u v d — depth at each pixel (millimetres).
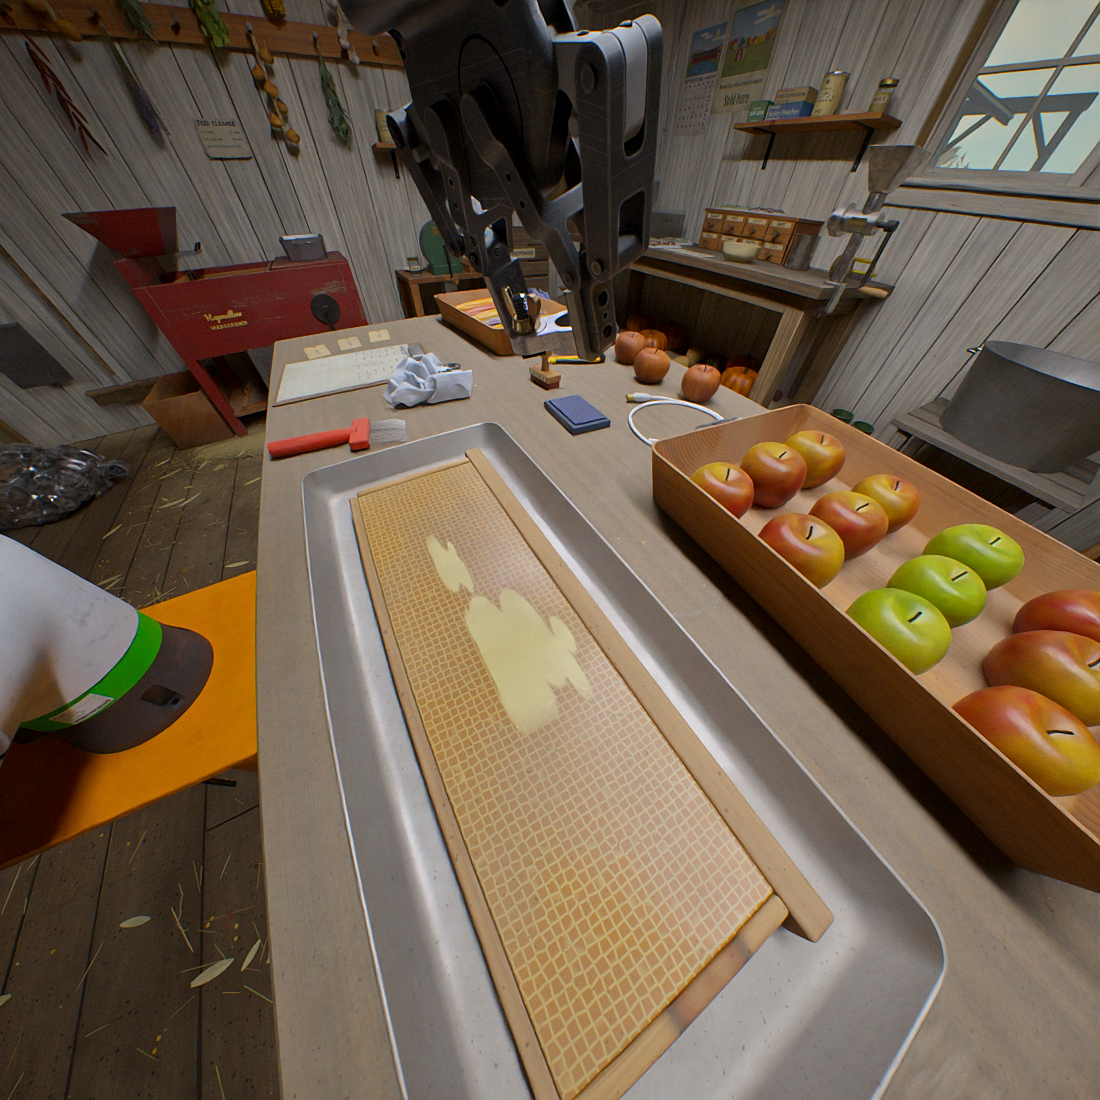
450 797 176
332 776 204
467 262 2298
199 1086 488
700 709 235
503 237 165
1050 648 211
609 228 104
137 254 1319
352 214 1889
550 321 184
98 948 584
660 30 74
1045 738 171
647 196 106
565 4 77
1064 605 245
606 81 74
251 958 600
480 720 204
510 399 554
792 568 243
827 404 1862
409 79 108
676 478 325
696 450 389
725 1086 124
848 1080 111
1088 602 236
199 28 1197
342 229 1914
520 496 385
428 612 253
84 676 264
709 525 313
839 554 265
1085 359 1035
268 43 1309
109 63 1161
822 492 415
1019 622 274
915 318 1390
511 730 201
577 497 393
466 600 261
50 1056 487
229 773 819
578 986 129
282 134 1536
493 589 269
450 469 370
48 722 259
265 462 427
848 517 297
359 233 1967
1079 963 147
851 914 161
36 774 293
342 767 177
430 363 539
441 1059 121
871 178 969
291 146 1579
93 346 1672
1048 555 283
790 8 1270
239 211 1643
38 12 1004
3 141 1146
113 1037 511
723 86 1601
